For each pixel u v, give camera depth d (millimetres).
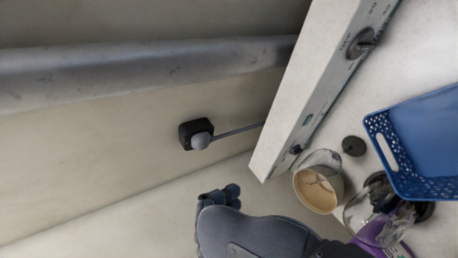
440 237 428
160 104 510
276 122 570
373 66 453
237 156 957
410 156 433
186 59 360
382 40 424
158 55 332
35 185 473
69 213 608
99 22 326
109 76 305
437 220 425
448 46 341
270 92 740
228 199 202
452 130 362
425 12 353
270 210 767
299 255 97
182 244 633
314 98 466
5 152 384
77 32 319
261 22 501
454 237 405
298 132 565
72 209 603
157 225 666
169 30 396
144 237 632
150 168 671
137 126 519
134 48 311
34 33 291
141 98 469
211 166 889
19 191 460
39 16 282
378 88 457
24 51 249
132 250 600
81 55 277
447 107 360
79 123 428
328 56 382
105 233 624
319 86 437
